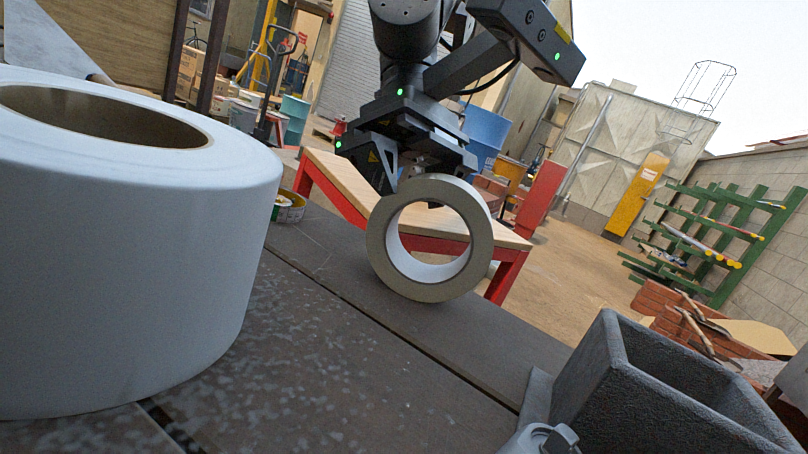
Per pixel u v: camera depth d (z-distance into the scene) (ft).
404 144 1.123
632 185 24.897
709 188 19.438
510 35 0.803
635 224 25.919
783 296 10.458
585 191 26.939
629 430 0.612
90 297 0.426
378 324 0.944
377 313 0.985
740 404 0.708
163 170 0.444
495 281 2.680
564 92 47.055
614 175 26.031
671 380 0.814
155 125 0.683
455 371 0.897
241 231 0.544
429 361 0.883
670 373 0.813
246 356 0.688
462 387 0.841
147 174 0.418
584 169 26.720
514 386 0.913
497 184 8.429
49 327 0.421
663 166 24.009
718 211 17.211
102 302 0.436
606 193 26.404
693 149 23.927
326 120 29.124
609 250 22.187
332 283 1.041
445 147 1.089
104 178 0.380
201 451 0.522
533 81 29.500
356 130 0.995
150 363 0.517
